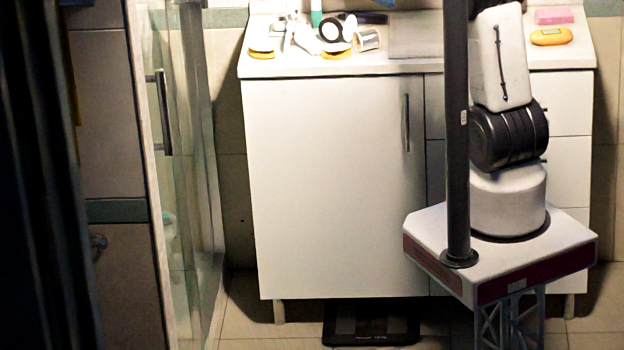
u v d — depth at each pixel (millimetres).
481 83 3329
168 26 3785
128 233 3396
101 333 1508
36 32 1333
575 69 3940
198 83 4388
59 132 1378
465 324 4377
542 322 3600
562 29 4006
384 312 4416
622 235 4580
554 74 3950
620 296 4458
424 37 4070
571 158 4064
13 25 1279
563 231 3459
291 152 4099
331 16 4245
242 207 4601
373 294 4302
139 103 3237
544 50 3965
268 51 4002
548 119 4012
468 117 3205
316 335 4371
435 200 4146
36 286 1327
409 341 4282
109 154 3302
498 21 3284
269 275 4289
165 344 3535
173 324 3580
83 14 3148
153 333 3522
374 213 4176
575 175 4088
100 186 3341
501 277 3330
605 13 4243
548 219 3506
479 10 3263
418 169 4104
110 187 3341
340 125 4052
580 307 4420
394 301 4463
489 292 3330
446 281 3400
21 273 1317
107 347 3547
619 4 4228
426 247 3443
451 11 3077
